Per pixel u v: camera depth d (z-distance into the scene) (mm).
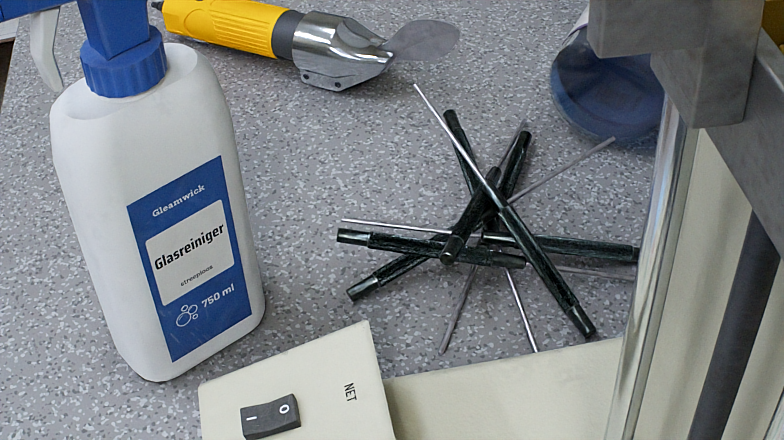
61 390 596
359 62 757
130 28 469
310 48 767
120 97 481
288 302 641
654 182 300
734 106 209
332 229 686
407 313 631
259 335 623
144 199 508
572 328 617
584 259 657
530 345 609
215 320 592
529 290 640
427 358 606
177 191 521
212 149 522
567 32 841
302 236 682
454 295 640
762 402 302
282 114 776
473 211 631
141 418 581
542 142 741
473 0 881
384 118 767
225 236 561
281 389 482
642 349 347
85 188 492
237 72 818
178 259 546
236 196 554
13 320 638
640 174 713
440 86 793
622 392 365
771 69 197
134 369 595
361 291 634
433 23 716
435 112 671
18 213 711
